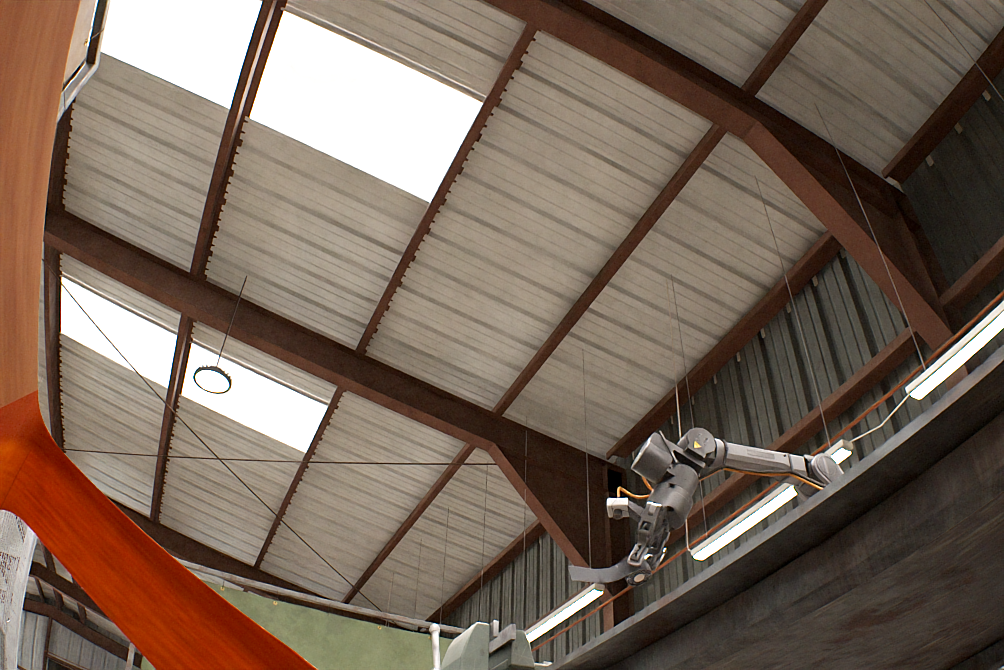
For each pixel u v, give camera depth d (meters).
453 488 8.076
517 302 6.184
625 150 5.122
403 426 7.499
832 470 1.475
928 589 0.933
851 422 4.314
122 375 7.822
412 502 8.397
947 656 1.201
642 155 5.124
